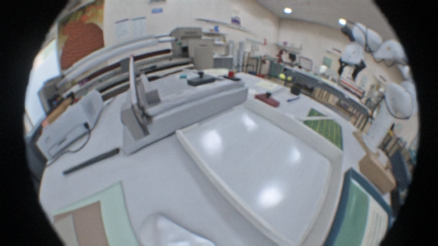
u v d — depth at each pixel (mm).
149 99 217
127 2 633
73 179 88
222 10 1958
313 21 2145
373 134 158
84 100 201
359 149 198
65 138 133
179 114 241
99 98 347
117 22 808
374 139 151
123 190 133
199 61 1255
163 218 103
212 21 2058
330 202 95
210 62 1362
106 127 267
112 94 674
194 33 1207
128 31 1102
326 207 96
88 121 221
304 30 2788
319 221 84
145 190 145
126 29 1045
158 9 1169
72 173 97
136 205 119
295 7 1749
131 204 118
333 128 293
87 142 199
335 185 114
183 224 113
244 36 2926
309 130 219
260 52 3830
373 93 1957
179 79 442
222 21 2197
